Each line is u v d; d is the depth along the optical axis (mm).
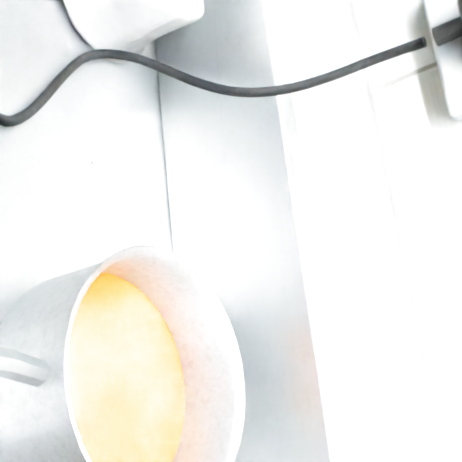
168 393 380
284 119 429
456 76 374
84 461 275
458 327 362
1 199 352
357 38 434
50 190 382
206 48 478
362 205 409
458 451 350
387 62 418
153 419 364
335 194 421
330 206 422
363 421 382
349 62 434
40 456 287
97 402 334
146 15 416
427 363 368
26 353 294
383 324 387
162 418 370
